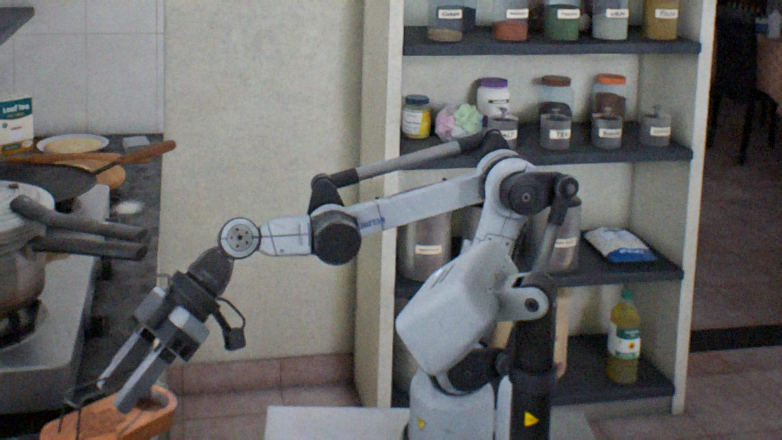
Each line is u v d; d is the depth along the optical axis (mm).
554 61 2817
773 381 2883
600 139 2563
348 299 2790
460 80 2766
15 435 1162
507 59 2786
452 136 2543
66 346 1226
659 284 2750
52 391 1179
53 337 1249
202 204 2663
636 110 2888
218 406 2667
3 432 1168
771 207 4526
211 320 2714
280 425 1164
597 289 2951
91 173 1805
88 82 2546
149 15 2554
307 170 2711
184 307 852
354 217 934
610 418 2652
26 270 1233
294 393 2746
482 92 2671
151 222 1912
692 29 2576
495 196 927
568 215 2546
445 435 934
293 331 2769
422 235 2476
